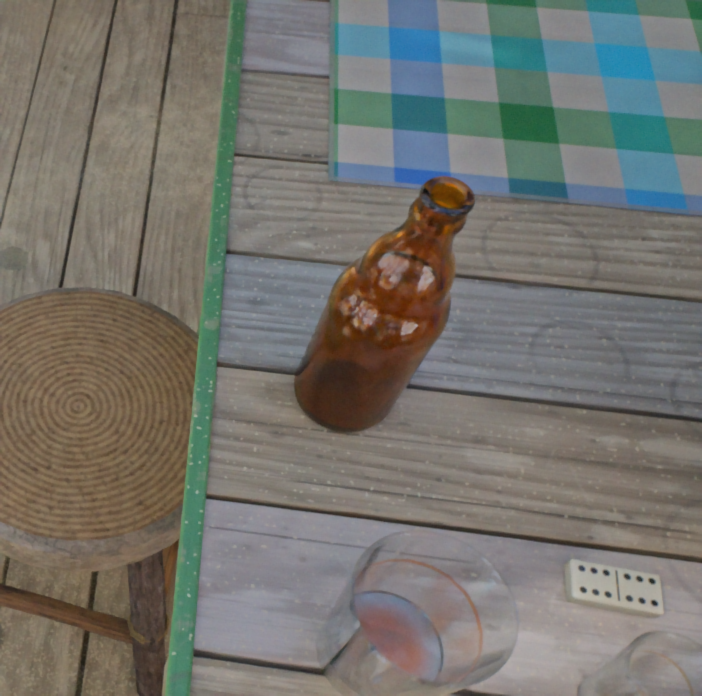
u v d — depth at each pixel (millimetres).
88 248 1599
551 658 485
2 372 921
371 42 733
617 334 588
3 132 1748
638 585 494
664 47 722
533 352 582
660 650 486
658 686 476
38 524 837
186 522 520
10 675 1229
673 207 639
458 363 579
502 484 536
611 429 553
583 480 537
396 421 559
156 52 1853
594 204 642
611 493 532
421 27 741
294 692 480
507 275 614
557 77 708
